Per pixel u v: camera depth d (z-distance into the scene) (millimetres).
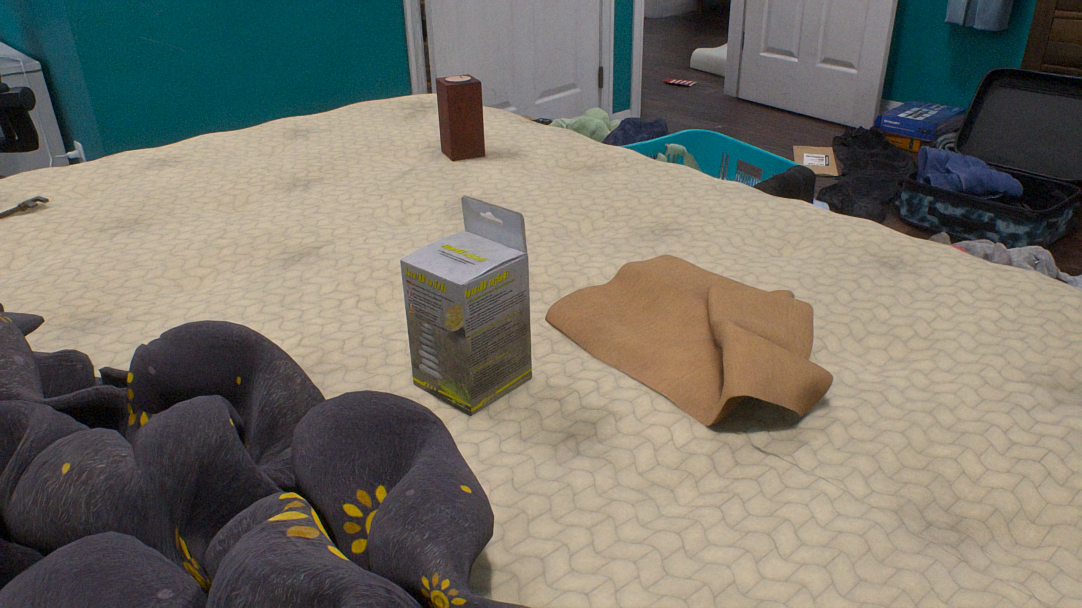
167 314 883
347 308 894
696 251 990
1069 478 626
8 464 498
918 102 3799
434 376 725
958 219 2747
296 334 838
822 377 688
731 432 686
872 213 3005
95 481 483
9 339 632
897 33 3838
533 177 1237
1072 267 2616
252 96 2711
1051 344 791
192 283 975
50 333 847
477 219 720
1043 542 588
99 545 420
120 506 476
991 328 816
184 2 2479
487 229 717
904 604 523
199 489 510
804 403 679
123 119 2476
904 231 2888
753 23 4231
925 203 2852
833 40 3894
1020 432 671
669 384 730
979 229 2724
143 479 485
